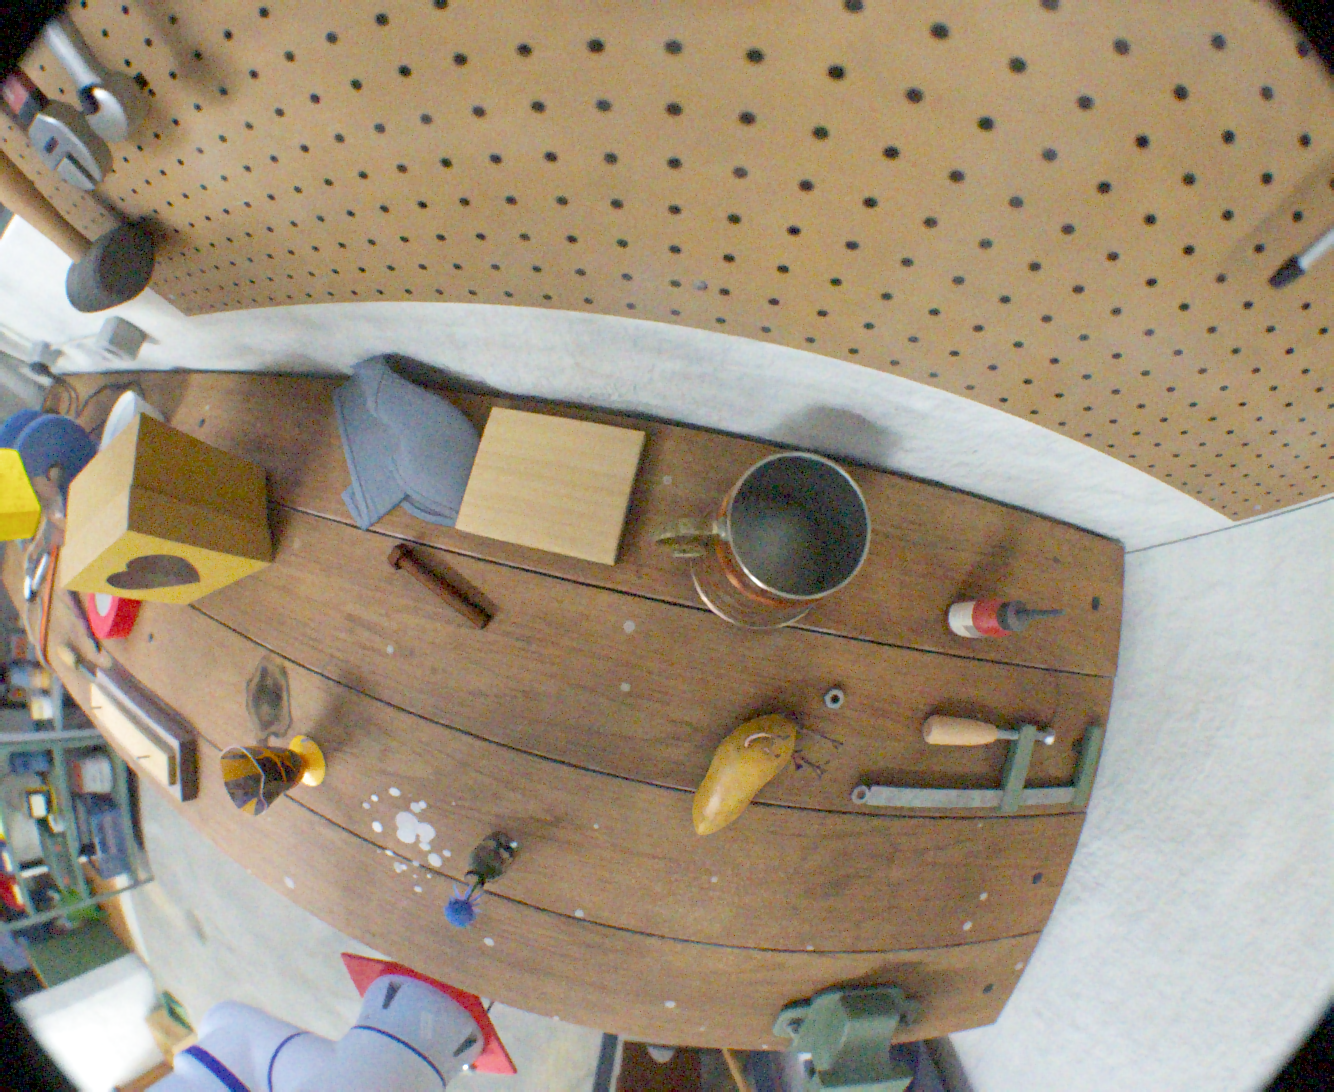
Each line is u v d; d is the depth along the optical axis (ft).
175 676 1.296
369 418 1.455
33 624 1.322
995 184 0.368
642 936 1.155
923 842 1.192
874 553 1.363
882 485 1.400
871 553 1.363
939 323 0.644
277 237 0.632
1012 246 0.443
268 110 0.334
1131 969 0.669
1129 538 1.342
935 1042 1.347
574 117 0.422
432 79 0.352
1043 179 0.329
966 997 1.040
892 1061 1.386
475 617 1.295
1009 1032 0.989
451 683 1.307
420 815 1.229
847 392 1.081
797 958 1.126
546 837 1.222
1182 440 0.614
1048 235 0.398
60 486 1.071
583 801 1.244
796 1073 2.304
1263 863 0.400
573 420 1.376
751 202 0.522
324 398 1.495
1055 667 1.281
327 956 3.415
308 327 1.172
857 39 0.263
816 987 1.097
